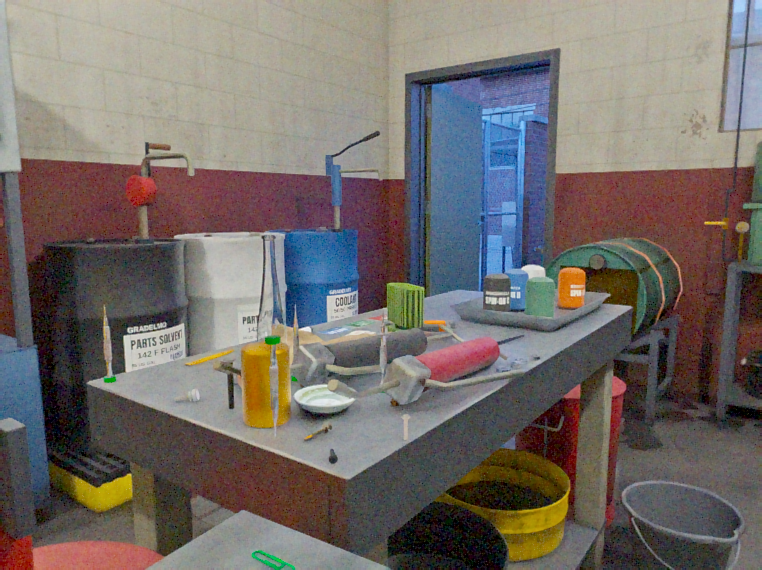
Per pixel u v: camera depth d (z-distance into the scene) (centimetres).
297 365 90.9
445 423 81.7
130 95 292.8
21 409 201.2
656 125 354.3
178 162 318.2
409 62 454.6
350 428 78.2
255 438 75.0
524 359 110.6
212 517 217.3
